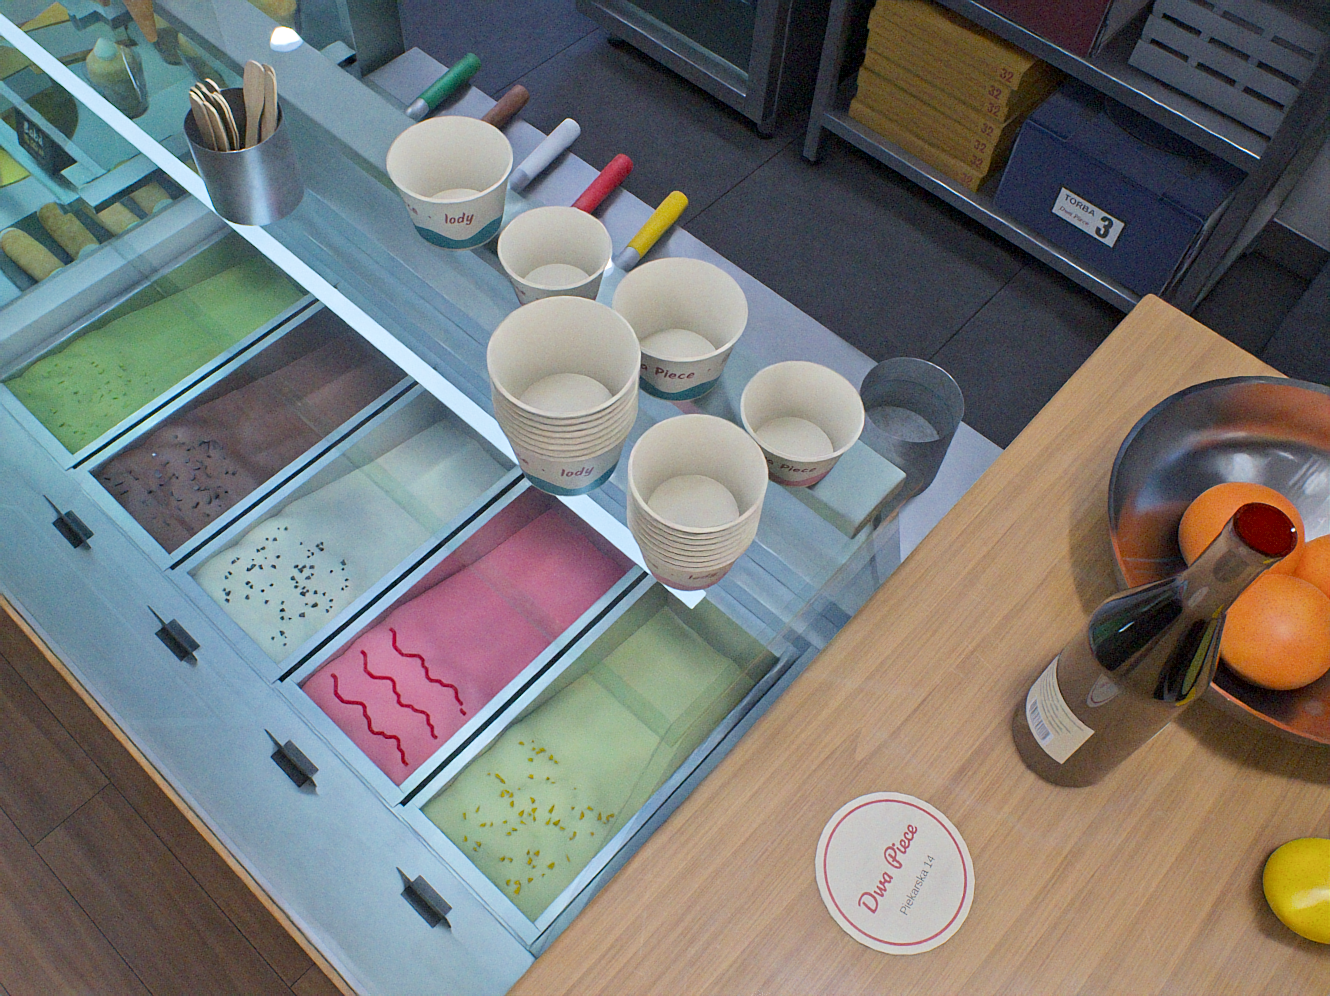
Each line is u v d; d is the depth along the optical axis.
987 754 0.715
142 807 1.779
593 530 1.225
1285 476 0.814
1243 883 0.679
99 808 1.775
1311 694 0.737
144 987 1.643
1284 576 0.726
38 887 1.709
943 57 2.200
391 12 1.446
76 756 1.816
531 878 0.993
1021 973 0.647
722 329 0.756
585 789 1.040
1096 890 0.673
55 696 1.867
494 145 0.802
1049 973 0.647
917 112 2.326
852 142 2.460
